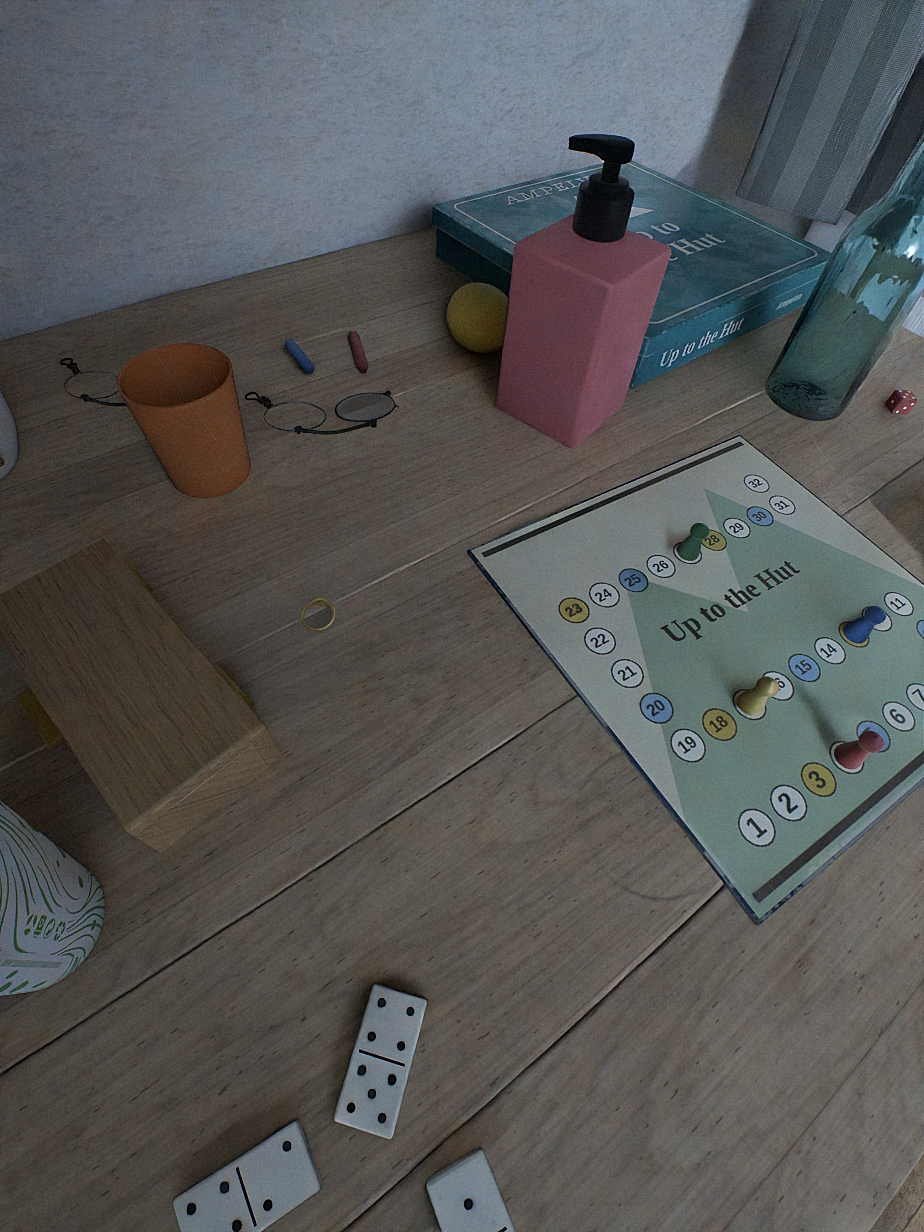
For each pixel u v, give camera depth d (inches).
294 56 19.39
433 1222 8.18
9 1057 8.93
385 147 23.22
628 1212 8.34
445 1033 9.50
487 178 26.72
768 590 14.99
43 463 16.33
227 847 10.93
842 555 15.84
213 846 10.92
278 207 22.53
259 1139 8.59
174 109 18.57
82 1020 9.33
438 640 13.75
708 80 29.74
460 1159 8.51
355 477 16.64
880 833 11.73
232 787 11.20
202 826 11.11
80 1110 8.64
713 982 10.10
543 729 12.63
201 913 10.28
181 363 14.96
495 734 12.51
